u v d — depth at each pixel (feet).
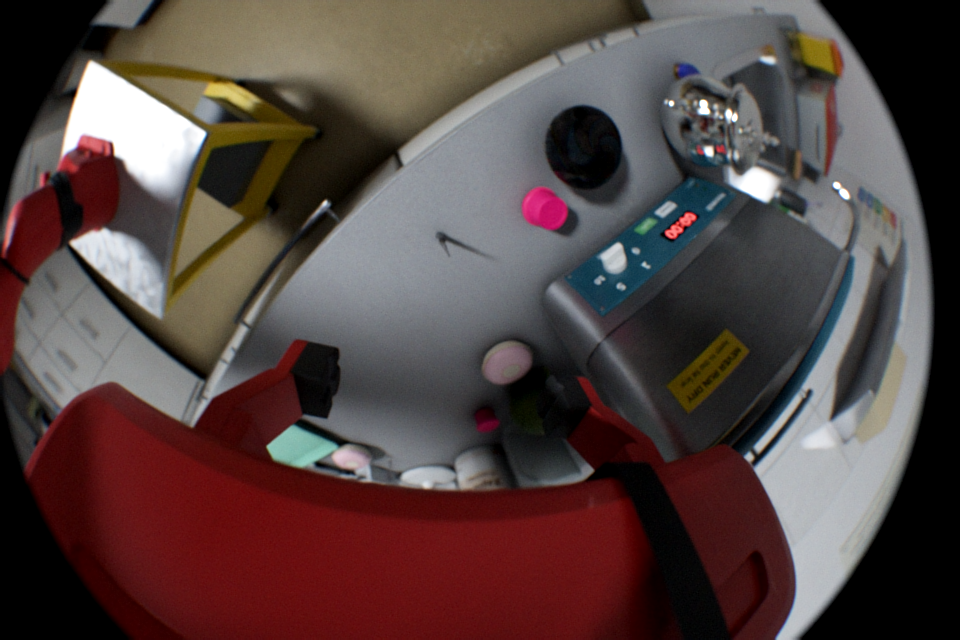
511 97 0.641
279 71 1.994
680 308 0.638
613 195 0.907
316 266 0.802
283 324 0.884
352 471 1.652
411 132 3.004
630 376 0.641
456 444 1.690
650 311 0.700
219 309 3.543
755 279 0.495
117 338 2.176
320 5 1.575
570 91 0.648
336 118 2.636
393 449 1.559
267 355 0.939
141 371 2.516
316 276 0.821
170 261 0.956
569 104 0.676
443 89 2.745
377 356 1.082
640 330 0.690
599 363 0.748
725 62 0.525
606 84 0.640
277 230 3.224
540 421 1.212
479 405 1.464
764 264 0.485
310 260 0.786
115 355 2.027
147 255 0.822
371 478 1.550
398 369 1.152
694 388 0.500
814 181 1.014
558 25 2.310
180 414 2.971
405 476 1.770
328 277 0.836
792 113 0.671
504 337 1.194
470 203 0.817
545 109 0.677
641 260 0.802
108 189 0.450
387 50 2.261
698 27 0.432
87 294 1.586
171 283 1.067
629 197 0.926
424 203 0.782
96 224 0.456
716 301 0.565
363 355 1.061
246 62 1.714
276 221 3.149
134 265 0.800
